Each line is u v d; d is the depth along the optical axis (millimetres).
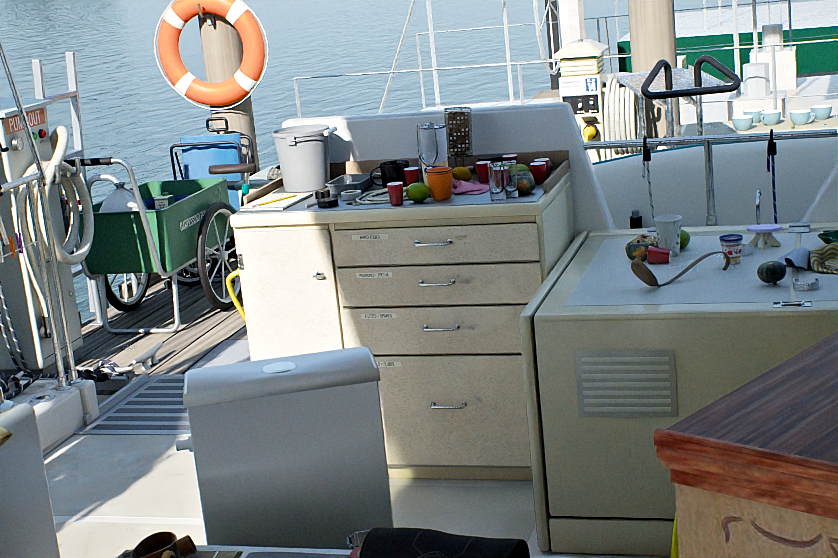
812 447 1551
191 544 2204
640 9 6843
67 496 4485
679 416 3544
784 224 4262
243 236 4235
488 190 4182
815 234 4097
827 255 3730
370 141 4583
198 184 6767
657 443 1630
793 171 4705
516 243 4006
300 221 4168
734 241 3833
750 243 4035
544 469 3687
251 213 4217
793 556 1585
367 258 4143
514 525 3937
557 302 3666
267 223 4198
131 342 6191
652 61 6885
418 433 4248
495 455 4197
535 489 3706
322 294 4214
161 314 6616
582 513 3686
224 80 7530
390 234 4104
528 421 3663
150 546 2207
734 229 4271
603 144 4401
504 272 4039
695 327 3472
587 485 3661
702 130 5534
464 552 1937
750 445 1575
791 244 4010
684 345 3492
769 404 1694
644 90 5341
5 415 2745
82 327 6526
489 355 4126
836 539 1541
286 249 4207
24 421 2773
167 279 7306
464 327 4117
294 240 4192
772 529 1595
